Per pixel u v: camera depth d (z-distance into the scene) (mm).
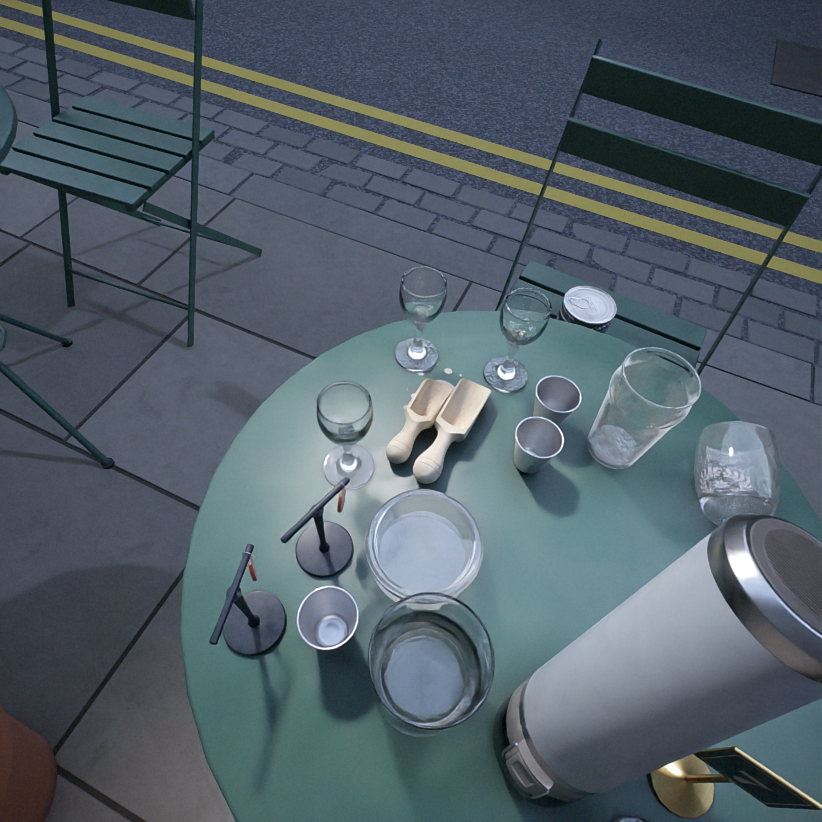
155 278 1666
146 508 1243
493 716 416
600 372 619
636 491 535
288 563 473
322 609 438
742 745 415
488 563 484
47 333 1396
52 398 1396
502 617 458
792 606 226
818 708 433
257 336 1564
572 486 533
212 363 1492
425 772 393
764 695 240
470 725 412
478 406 566
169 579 1157
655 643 273
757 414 1506
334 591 419
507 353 627
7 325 1525
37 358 1466
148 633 1097
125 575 1156
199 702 410
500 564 484
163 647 1083
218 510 497
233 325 1582
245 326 1577
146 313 1581
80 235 1755
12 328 1520
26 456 1299
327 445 543
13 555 1166
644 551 500
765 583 232
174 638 1094
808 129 790
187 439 1352
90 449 1256
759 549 246
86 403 1394
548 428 521
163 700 1031
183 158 1284
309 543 480
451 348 626
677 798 389
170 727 1007
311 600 417
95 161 1235
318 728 405
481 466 540
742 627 235
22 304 1573
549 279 1099
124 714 1015
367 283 1709
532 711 355
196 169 1303
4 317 1236
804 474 1404
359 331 1593
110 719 1009
